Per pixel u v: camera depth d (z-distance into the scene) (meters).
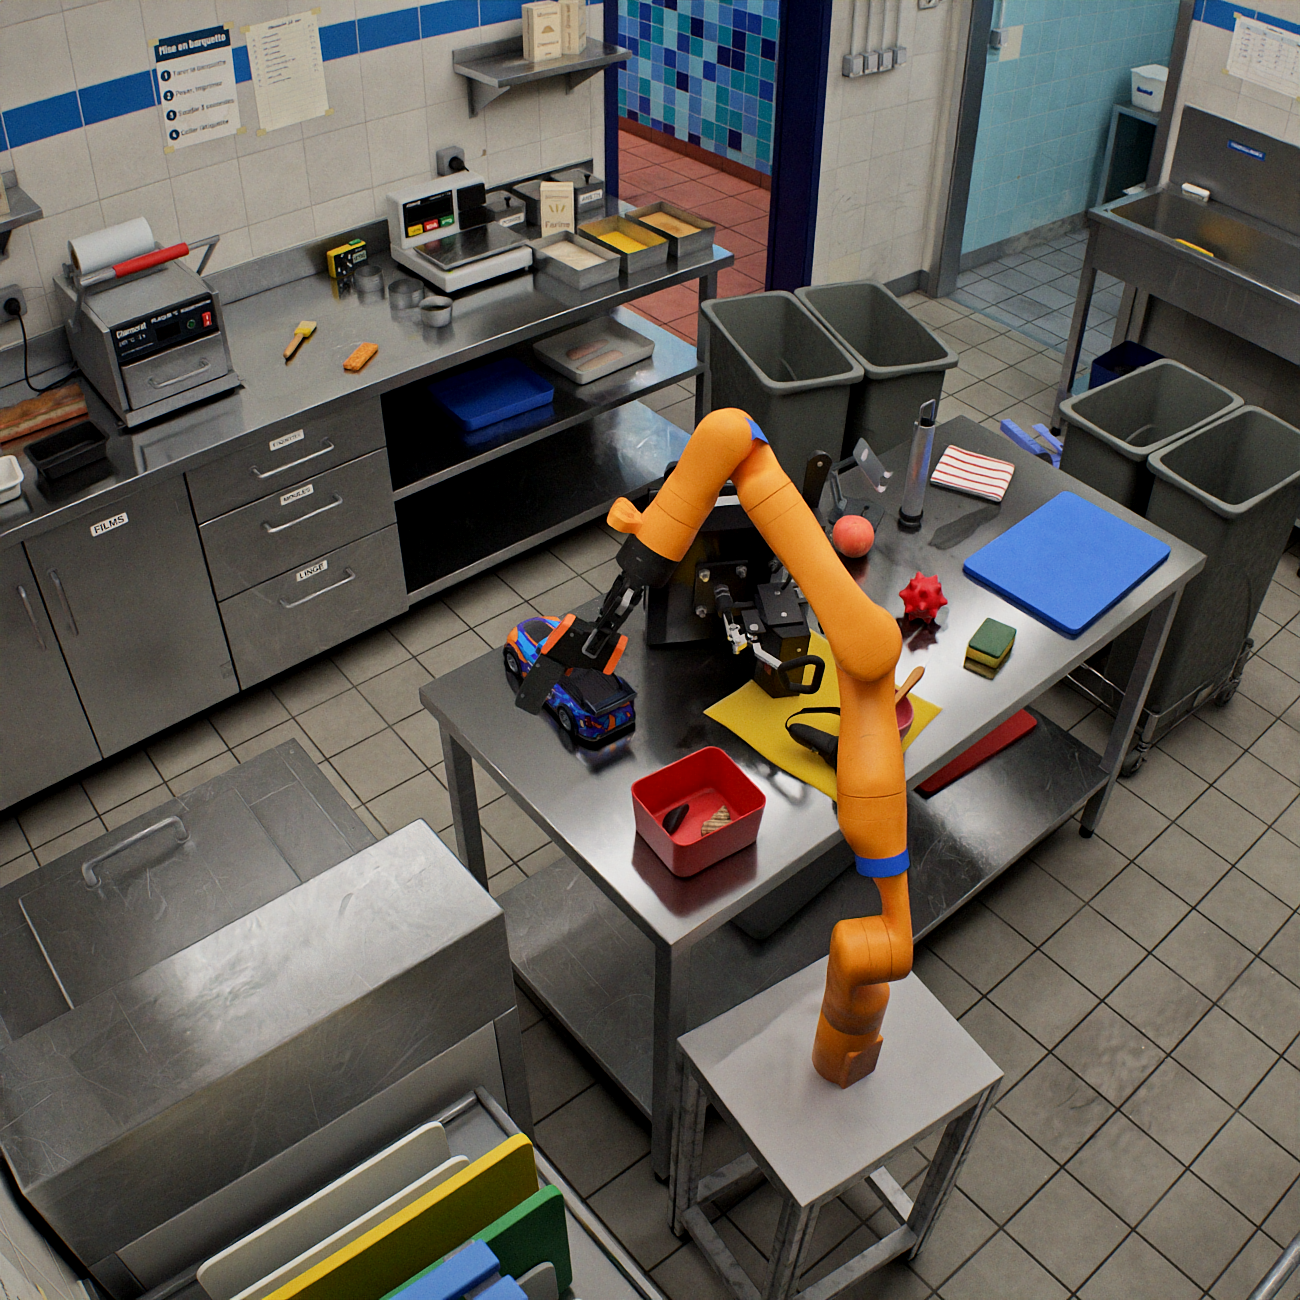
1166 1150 2.447
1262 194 3.978
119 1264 1.340
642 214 3.729
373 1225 1.347
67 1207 1.226
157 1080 1.284
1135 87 5.558
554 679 1.701
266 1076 1.340
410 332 3.227
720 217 6.076
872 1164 1.724
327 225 3.473
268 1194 1.467
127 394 2.836
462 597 3.824
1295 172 3.840
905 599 2.336
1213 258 3.732
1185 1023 2.686
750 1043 1.873
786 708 2.181
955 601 2.407
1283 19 3.630
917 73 4.736
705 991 2.493
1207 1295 2.194
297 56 3.127
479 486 3.938
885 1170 2.302
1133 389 3.201
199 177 3.137
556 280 3.462
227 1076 1.296
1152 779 3.264
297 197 3.362
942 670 2.258
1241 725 3.418
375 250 3.608
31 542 2.641
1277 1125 2.473
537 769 2.070
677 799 2.011
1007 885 3.002
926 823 2.831
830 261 4.999
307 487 3.083
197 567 2.983
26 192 2.843
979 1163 2.447
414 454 3.458
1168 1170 2.411
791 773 2.065
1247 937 2.861
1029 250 5.881
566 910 2.645
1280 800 3.198
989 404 4.734
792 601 2.126
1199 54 3.935
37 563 2.678
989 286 5.544
